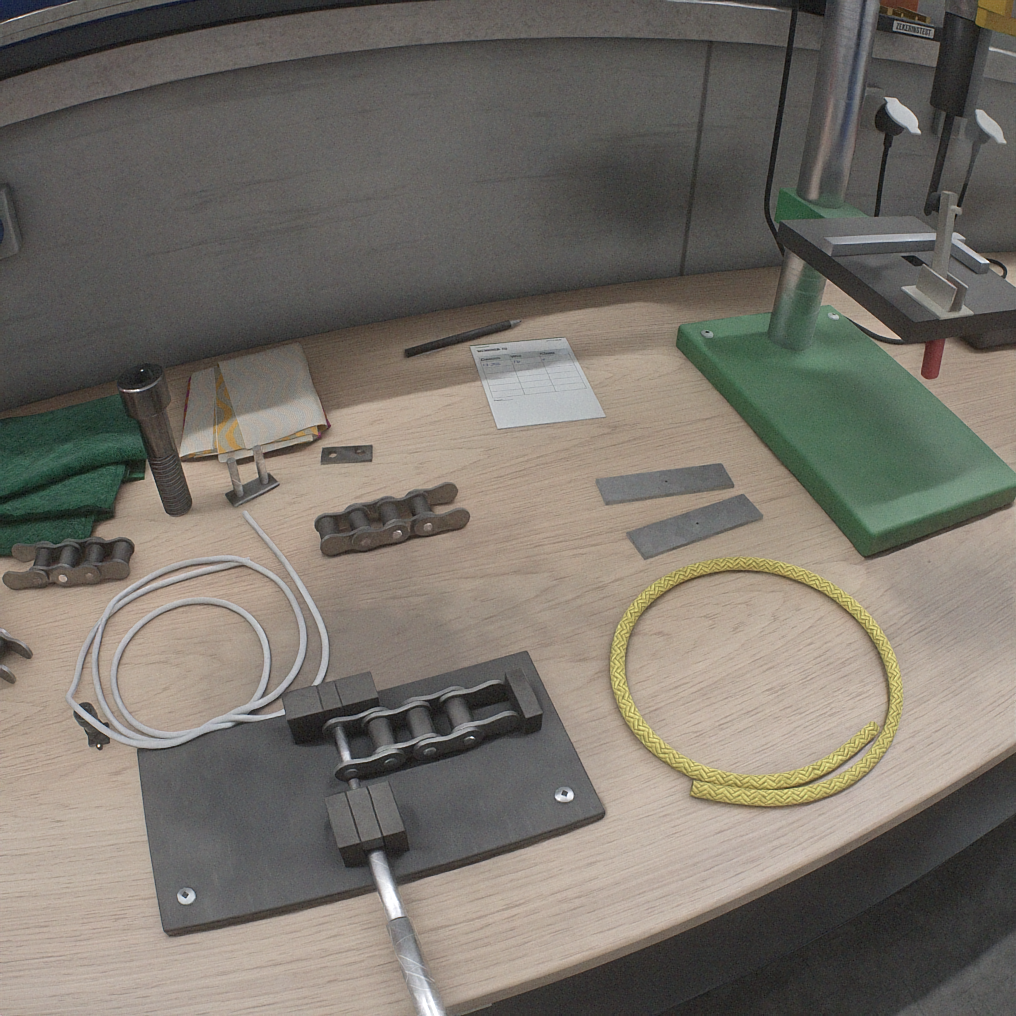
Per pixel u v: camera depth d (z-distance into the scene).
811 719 0.536
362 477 0.708
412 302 0.904
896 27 0.706
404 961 0.388
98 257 0.724
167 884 0.423
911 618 0.603
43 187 0.650
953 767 0.502
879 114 0.866
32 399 0.791
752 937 1.037
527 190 0.859
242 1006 0.382
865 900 1.067
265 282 0.820
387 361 0.841
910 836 1.142
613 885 0.450
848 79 0.621
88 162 0.655
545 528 0.668
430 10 0.648
